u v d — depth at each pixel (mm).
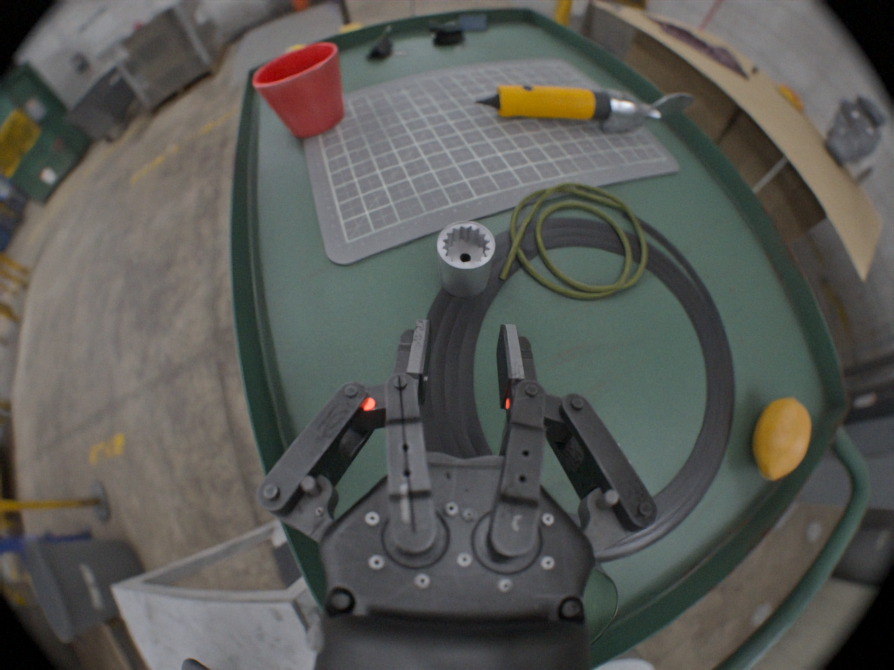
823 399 187
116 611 497
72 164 2114
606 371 222
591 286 236
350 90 353
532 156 287
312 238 271
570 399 112
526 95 269
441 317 240
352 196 280
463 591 63
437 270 254
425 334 141
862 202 317
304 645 197
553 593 61
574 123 306
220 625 197
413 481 83
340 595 61
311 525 81
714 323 227
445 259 202
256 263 268
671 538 176
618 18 1412
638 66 661
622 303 238
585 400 111
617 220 263
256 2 2581
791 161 329
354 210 274
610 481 85
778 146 345
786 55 484
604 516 82
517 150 290
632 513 76
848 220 285
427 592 63
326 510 85
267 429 204
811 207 355
